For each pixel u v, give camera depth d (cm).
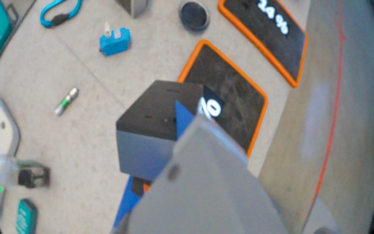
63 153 27.8
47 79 28.8
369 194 161.0
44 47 29.4
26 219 20.4
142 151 15.6
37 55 28.7
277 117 39.3
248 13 40.4
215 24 39.1
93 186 28.3
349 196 142.3
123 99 32.0
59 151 27.6
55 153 27.3
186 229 5.0
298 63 42.1
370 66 215.2
